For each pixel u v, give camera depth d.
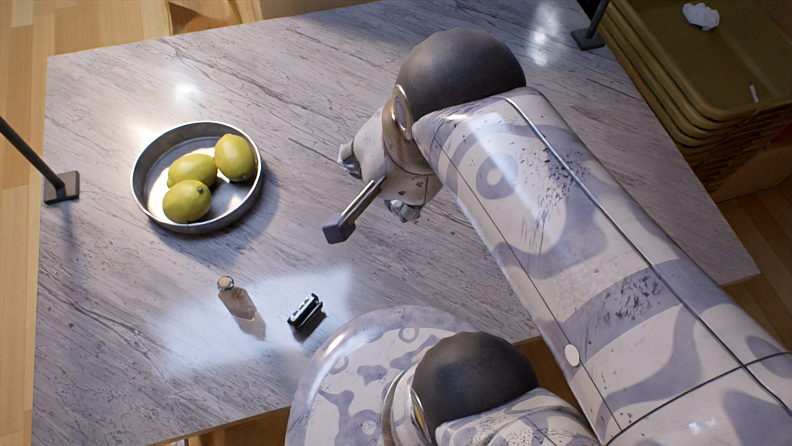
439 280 0.895
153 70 1.115
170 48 1.148
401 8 1.229
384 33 1.187
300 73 1.121
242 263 0.901
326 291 0.880
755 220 1.908
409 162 0.329
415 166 0.334
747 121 1.243
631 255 0.177
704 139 1.258
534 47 1.177
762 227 1.894
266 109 1.070
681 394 0.149
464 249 0.925
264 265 0.900
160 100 1.075
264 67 1.127
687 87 1.205
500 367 0.412
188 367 0.813
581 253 0.185
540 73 1.138
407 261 0.911
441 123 0.248
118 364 0.813
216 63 1.129
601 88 1.121
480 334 0.448
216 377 0.807
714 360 0.150
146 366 0.812
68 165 0.991
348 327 0.664
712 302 0.164
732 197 1.928
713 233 0.953
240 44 1.159
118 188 0.969
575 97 1.106
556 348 0.191
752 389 0.143
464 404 0.400
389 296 0.878
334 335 0.661
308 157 1.014
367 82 1.113
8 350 1.613
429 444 0.455
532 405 0.364
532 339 0.865
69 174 0.967
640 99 1.108
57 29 2.302
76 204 0.950
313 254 0.913
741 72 1.369
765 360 0.149
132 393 0.792
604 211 0.191
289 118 1.060
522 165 0.213
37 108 2.082
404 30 1.193
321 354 0.645
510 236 0.209
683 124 1.240
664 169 1.020
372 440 0.589
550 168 0.207
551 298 0.189
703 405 0.145
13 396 1.547
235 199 0.962
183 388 0.797
